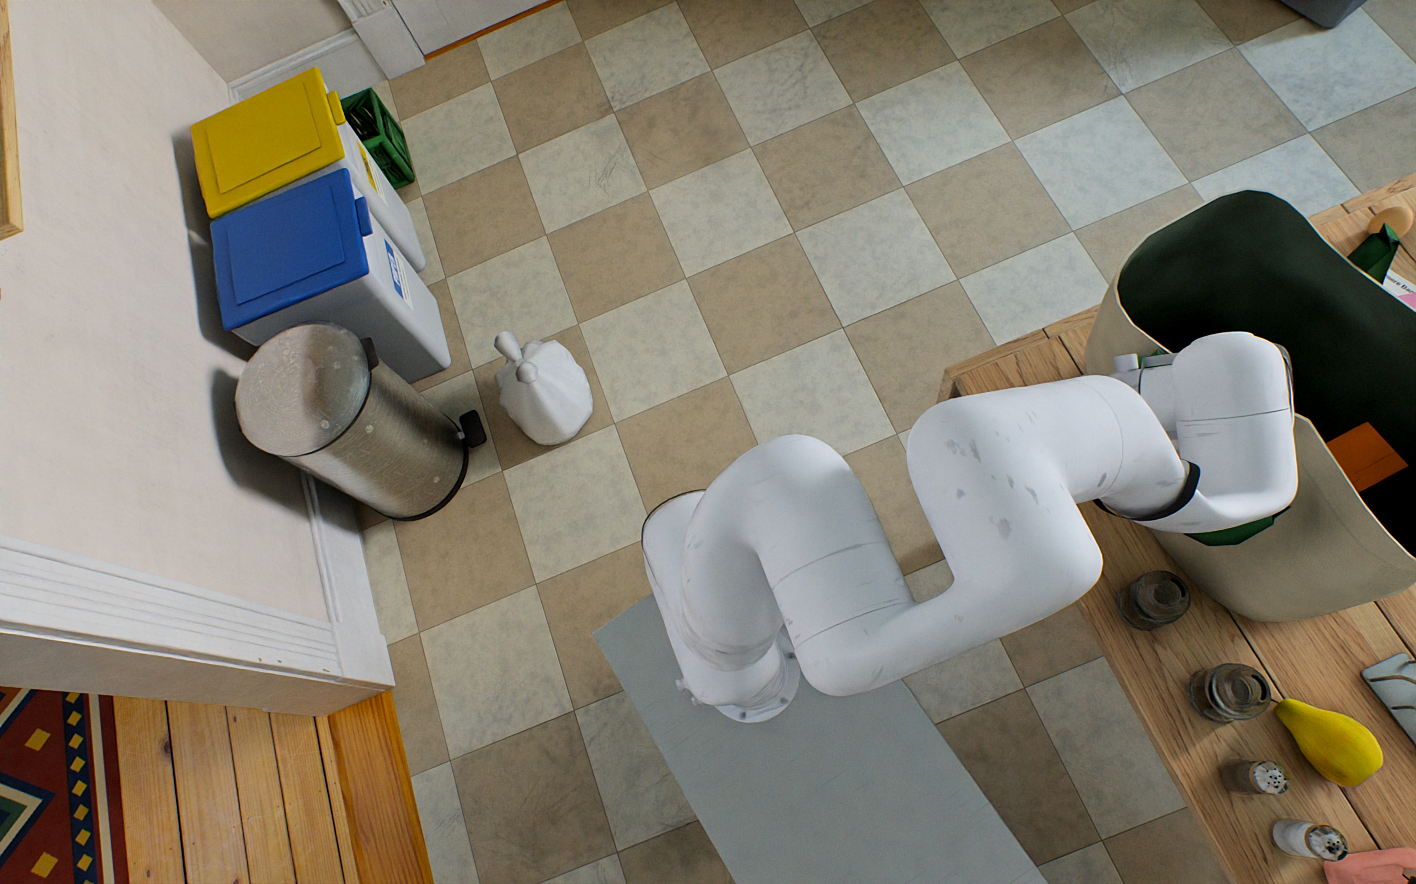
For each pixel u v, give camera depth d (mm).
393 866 1795
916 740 1027
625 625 1135
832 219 2152
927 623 496
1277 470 617
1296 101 2045
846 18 2363
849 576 524
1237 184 1998
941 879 973
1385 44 2056
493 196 2361
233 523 1613
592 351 2140
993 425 512
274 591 1657
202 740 1968
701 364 2076
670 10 2484
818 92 2293
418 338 2025
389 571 2032
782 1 2423
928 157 2166
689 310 2133
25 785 2001
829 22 2368
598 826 1758
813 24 2375
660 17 2481
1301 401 1026
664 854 1719
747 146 2272
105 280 1525
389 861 1800
